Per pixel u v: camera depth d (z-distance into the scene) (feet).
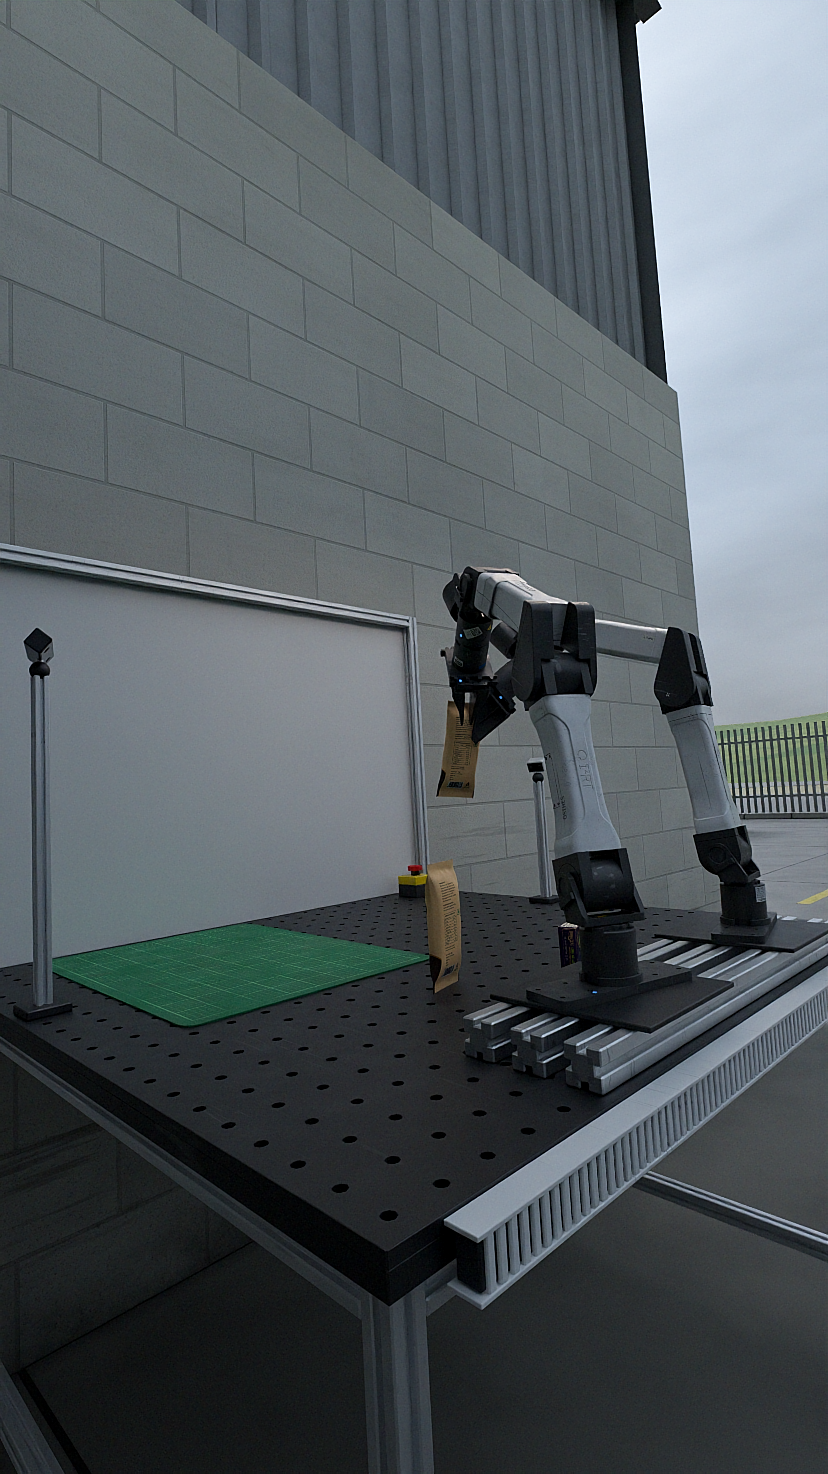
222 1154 1.925
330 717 6.257
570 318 10.766
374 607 7.331
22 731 4.538
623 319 12.681
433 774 7.697
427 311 8.405
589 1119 1.992
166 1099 2.276
